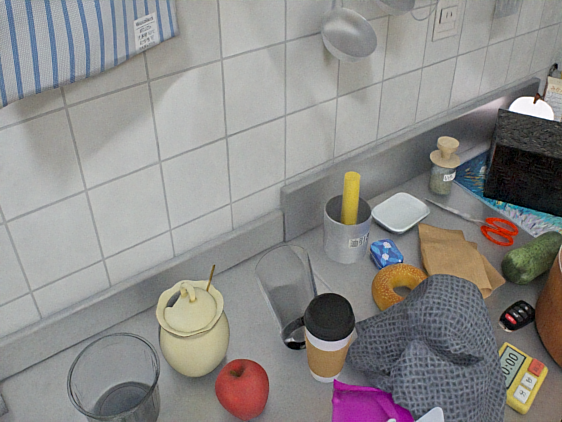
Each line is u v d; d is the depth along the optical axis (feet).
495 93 3.600
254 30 2.179
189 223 2.478
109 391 2.161
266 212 2.761
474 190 3.222
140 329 2.428
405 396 1.865
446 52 3.034
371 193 3.153
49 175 1.939
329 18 2.262
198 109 2.204
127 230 2.281
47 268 2.124
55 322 2.226
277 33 2.256
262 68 2.300
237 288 2.625
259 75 2.308
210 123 2.276
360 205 2.796
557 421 1.975
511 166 2.969
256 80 2.312
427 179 3.340
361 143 2.959
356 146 2.945
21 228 1.968
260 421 2.047
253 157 2.521
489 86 3.507
